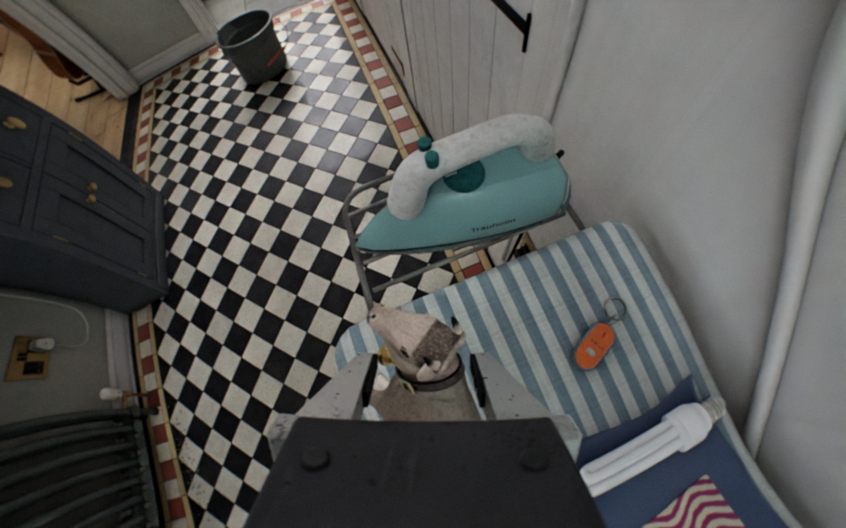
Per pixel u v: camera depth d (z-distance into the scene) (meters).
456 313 0.364
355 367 0.143
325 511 0.056
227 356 1.255
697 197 0.301
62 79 2.098
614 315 0.345
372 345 0.360
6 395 0.827
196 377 1.235
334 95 1.645
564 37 0.379
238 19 1.568
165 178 1.592
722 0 0.197
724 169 0.256
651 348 0.333
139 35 1.689
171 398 1.211
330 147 1.535
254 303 1.322
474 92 0.796
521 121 0.298
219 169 1.563
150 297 1.319
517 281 0.370
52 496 0.839
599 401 0.322
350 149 1.524
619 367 0.331
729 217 0.269
